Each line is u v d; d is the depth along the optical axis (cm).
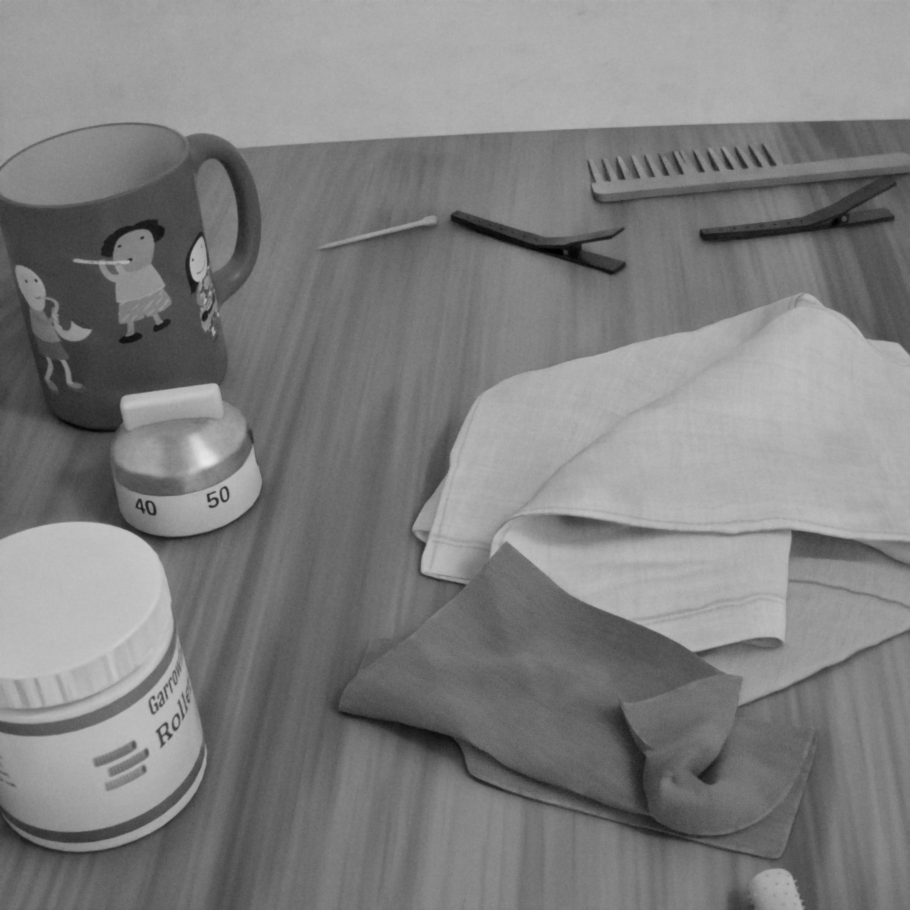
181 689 52.1
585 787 51.9
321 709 57.2
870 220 85.6
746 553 59.3
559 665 57.0
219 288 77.8
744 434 64.7
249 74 99.1
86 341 70.9
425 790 53.4
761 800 51.1
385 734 55.9
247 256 78.6
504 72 98.0
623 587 59.9
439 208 91.3
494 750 53.4
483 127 100.4
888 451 65.4
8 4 96.8
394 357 77.6
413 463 69.8
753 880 47.5
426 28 96.6
